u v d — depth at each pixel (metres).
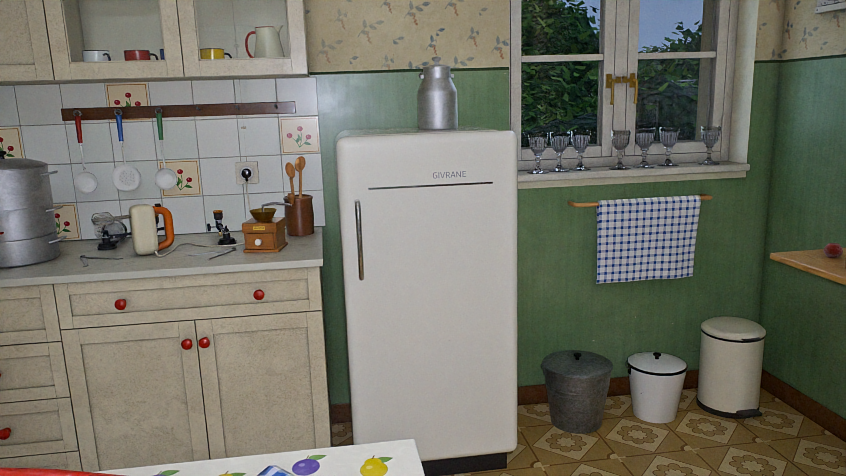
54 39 2.096
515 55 2.761
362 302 2.143
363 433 2.239
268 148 2.558
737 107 2.915
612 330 2.948
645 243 2.789
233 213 2.590
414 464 1.094
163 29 2.136
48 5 2.073
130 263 2.129
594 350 2.956
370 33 2.531
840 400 2.581
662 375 2.672
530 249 2.811
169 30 2.140
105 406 2.123
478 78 2.627
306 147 2.578
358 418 2.227
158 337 2.094
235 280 2.092
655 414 2.742
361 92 2.572
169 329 2.093
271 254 2.194
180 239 2.486
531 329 2.889
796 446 2.547
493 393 2.280
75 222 2.509
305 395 2.215
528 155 2.859
